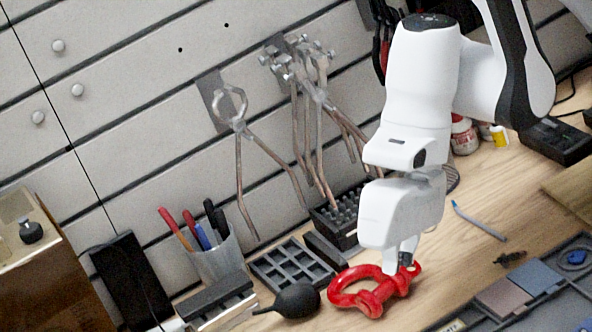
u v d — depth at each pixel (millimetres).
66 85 1811
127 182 1900
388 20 1896
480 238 1870
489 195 1951
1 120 1789
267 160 1984
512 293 1715
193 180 1944
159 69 1861
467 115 1682
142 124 1879
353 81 1999
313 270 1930
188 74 1882
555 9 2110
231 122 1860
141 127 1880
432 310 1772
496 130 2028
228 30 1884
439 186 1721
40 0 1754
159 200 1932
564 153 1923
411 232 1660
